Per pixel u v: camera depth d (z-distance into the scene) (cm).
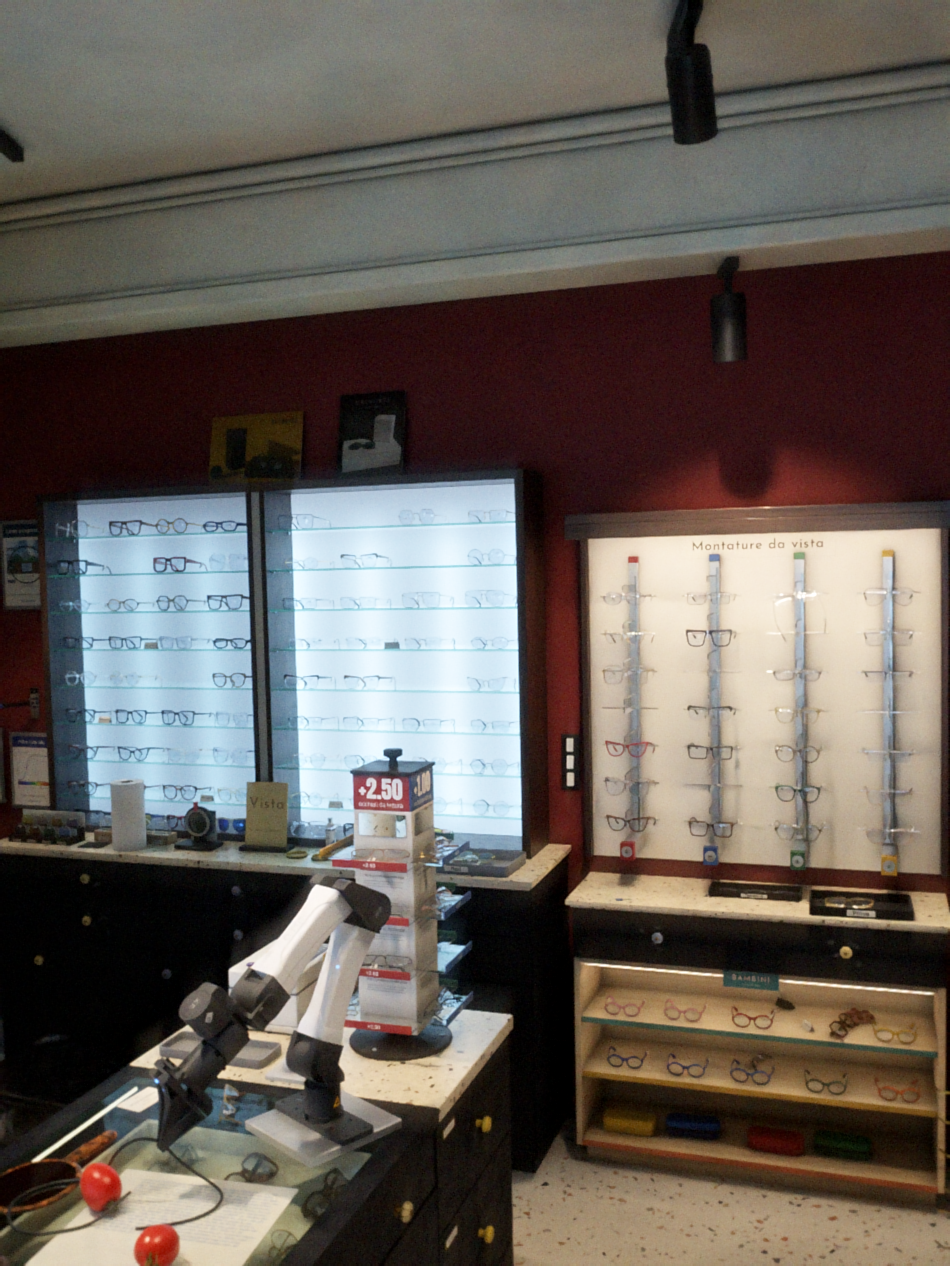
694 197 295.9
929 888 346.4
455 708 388.0
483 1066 231.3
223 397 412.9
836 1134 343.9
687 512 339.0
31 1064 355.5
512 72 273.7
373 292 329.0
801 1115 361.6
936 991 319.1
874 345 342.1
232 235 338.9
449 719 388.9
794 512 329.3
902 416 340.9
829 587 348.8
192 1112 178.2
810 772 353.8
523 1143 345.2
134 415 425.2
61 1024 397.4
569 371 372.1
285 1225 190.8
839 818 351.9
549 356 373.9
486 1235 226.0
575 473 373.5
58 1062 356.6
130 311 348.1
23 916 399.8
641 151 299.5
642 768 370.5
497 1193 238.9
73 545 429.4
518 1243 315.4
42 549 414.8
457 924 347.7
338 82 277.0
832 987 356.3
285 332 403.5
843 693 349.3
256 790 385.7
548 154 307.4
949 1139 348.9
